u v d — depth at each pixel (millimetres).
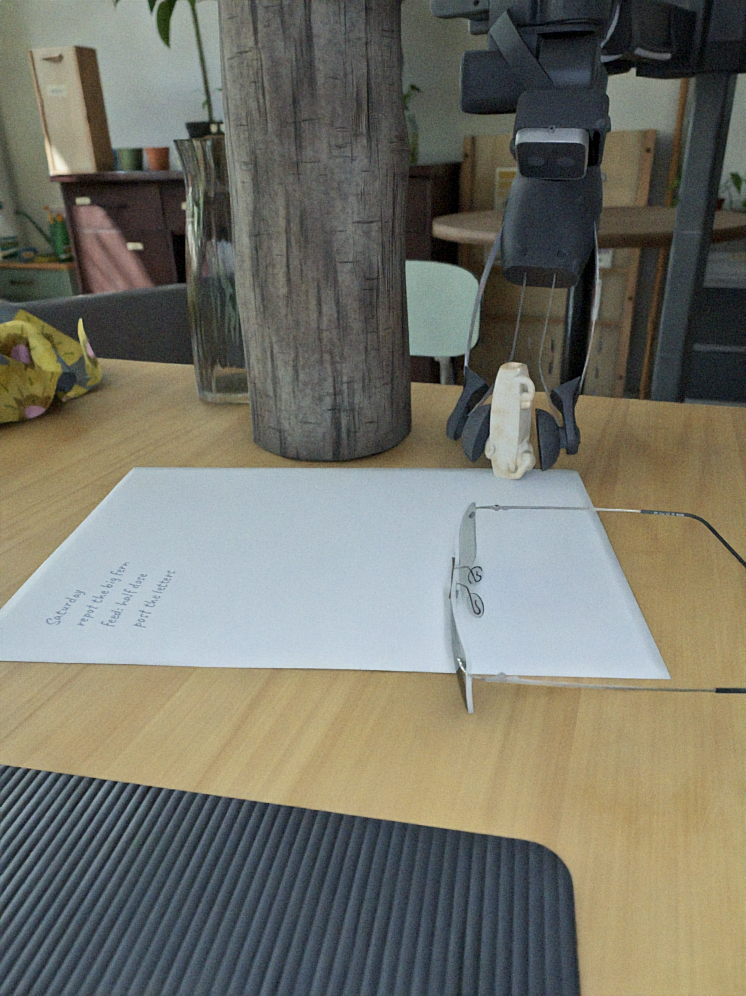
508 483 459
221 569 373
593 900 204
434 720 270
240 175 446
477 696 282
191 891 205
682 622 321
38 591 359
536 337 2699
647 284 2575
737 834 222
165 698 286
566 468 478
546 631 318
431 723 269
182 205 2661
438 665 299
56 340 730
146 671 301
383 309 467
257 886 206
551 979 181
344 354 467
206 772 251
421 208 2373
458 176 2625
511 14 491
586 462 486
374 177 430
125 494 460
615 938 194
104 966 187
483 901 200
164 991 181
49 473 495
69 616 339
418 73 2552
